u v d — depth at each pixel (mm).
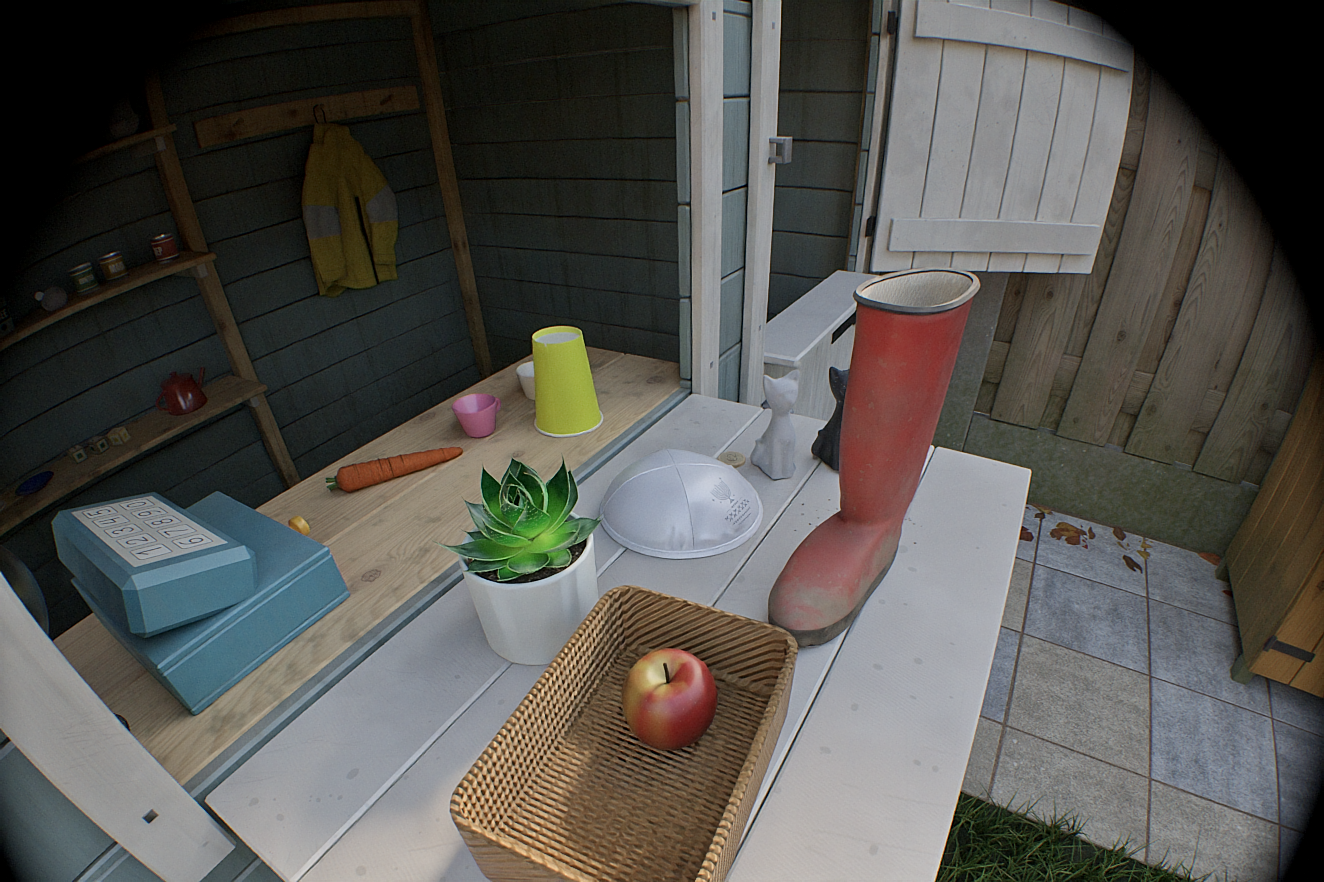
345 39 1542
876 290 407
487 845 297
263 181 1521
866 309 375
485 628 469
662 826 363
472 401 776
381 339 2027
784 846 356
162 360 1462
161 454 1534
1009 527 581
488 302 2268
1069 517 1762
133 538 435
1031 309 1544
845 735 413
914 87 1109
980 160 1200
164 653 417
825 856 350
